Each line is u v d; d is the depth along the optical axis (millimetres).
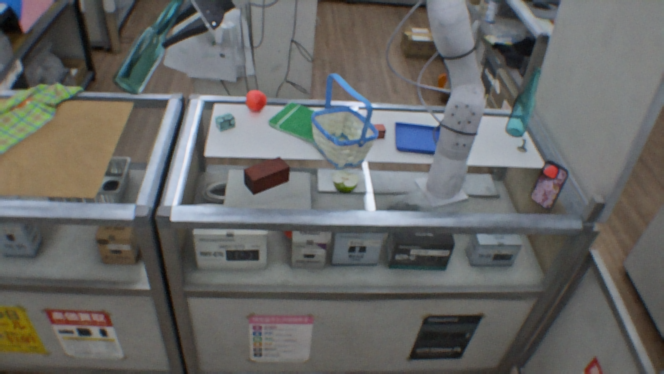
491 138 1735
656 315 2280
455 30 1170
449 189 1435
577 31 1524
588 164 1500
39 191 1352
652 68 1178
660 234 2286
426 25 4608
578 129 1551
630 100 1276
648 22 1180
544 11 2694
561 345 1689
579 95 1536
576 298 1621
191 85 3502
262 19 2579
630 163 1308
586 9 1463
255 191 1416
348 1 4791
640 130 1239
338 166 1505
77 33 3217
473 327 1789
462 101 1254
